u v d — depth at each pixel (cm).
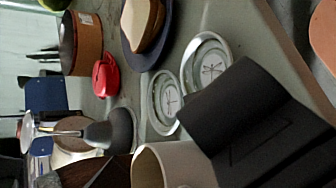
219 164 5.2
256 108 5.4
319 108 24.9
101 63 65.0
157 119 44.9
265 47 29.3
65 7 92.5
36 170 154.5
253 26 30.7
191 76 37.7
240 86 5.5
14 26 129.7
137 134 53.7
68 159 65.6
